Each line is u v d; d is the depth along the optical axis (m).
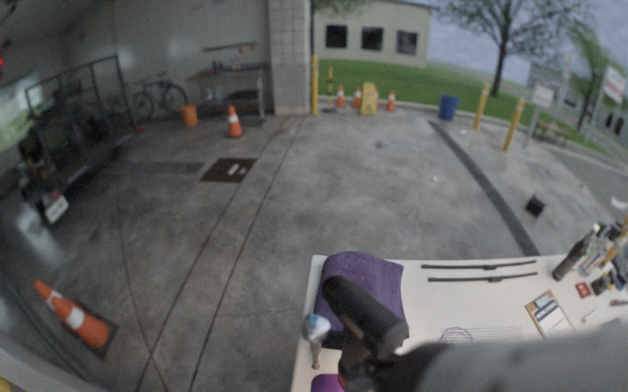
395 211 1.953
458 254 1.543
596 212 1.840
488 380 0.059
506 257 1.473
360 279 0.512
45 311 0.833
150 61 3.824
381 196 2.125
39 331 0.623
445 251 1.574
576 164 3.203
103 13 2.848
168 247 1.572
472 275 0.585
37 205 1.502
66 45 3.123
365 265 0.546
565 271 0.472
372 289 0.485
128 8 2.928
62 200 1.544
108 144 2.293
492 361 0.068
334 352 0.442
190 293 1.278
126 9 2.933
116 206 1.955
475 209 1.970
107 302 1.097
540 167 2.844
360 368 0.183
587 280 0.465
